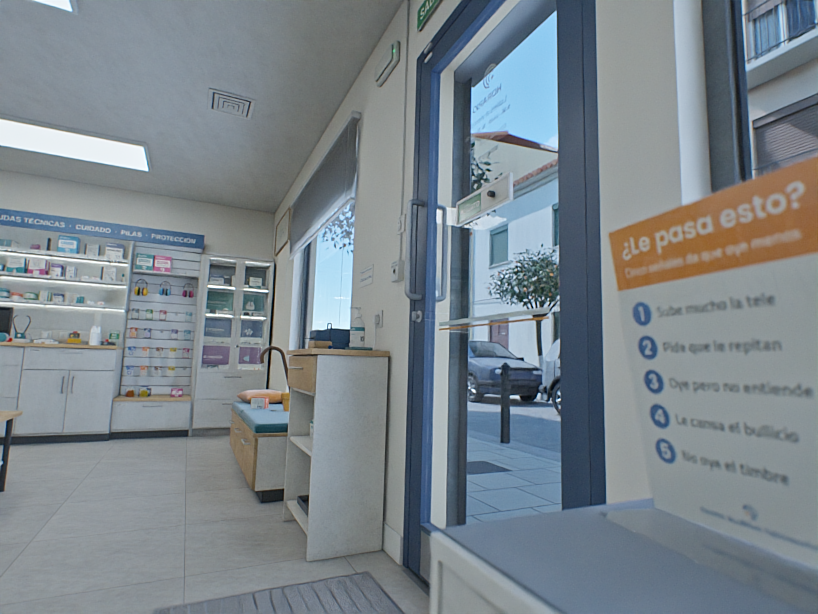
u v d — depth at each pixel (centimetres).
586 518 64.2
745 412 54.2
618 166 104.9
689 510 63.1
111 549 194.9
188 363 517.3
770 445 51.9
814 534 48.6
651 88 98.6
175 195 524.4
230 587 165.2
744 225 51.7
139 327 500.1
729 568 49.1
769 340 50.7
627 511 67.9
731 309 54.4
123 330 493.8
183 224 532.0
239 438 334.4
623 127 104.5
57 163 445.3
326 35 260.6
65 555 187.9
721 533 58.9
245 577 173.1
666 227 61.6
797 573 47.6
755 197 50.4
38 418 415.8
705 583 45.5
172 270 519.3
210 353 529.2
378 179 247.6
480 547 52.9
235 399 499.7
